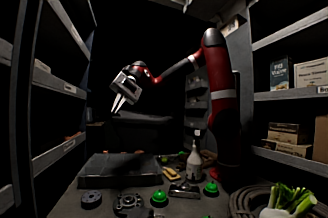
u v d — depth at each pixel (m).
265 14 0.718
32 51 0.277
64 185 0.655
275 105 0.804
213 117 0.488
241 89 0.796
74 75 0.772
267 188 0.429
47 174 0.675
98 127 7.678
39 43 0.524
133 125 1.699
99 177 0.487
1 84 0.211
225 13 1.239
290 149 0.525
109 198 0.435
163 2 1.114
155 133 1.643
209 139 1.127
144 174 0.538
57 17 0.370
